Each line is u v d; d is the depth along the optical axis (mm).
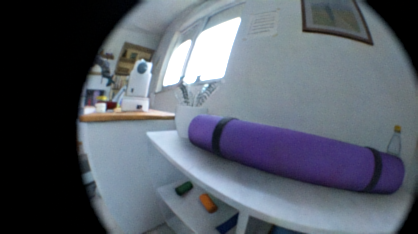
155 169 412
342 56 329
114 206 190
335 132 394
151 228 367
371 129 309
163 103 1036
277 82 486
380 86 258
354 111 345
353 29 246
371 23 170
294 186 212
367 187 139
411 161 168
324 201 158
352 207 127
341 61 337
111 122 214
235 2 631
